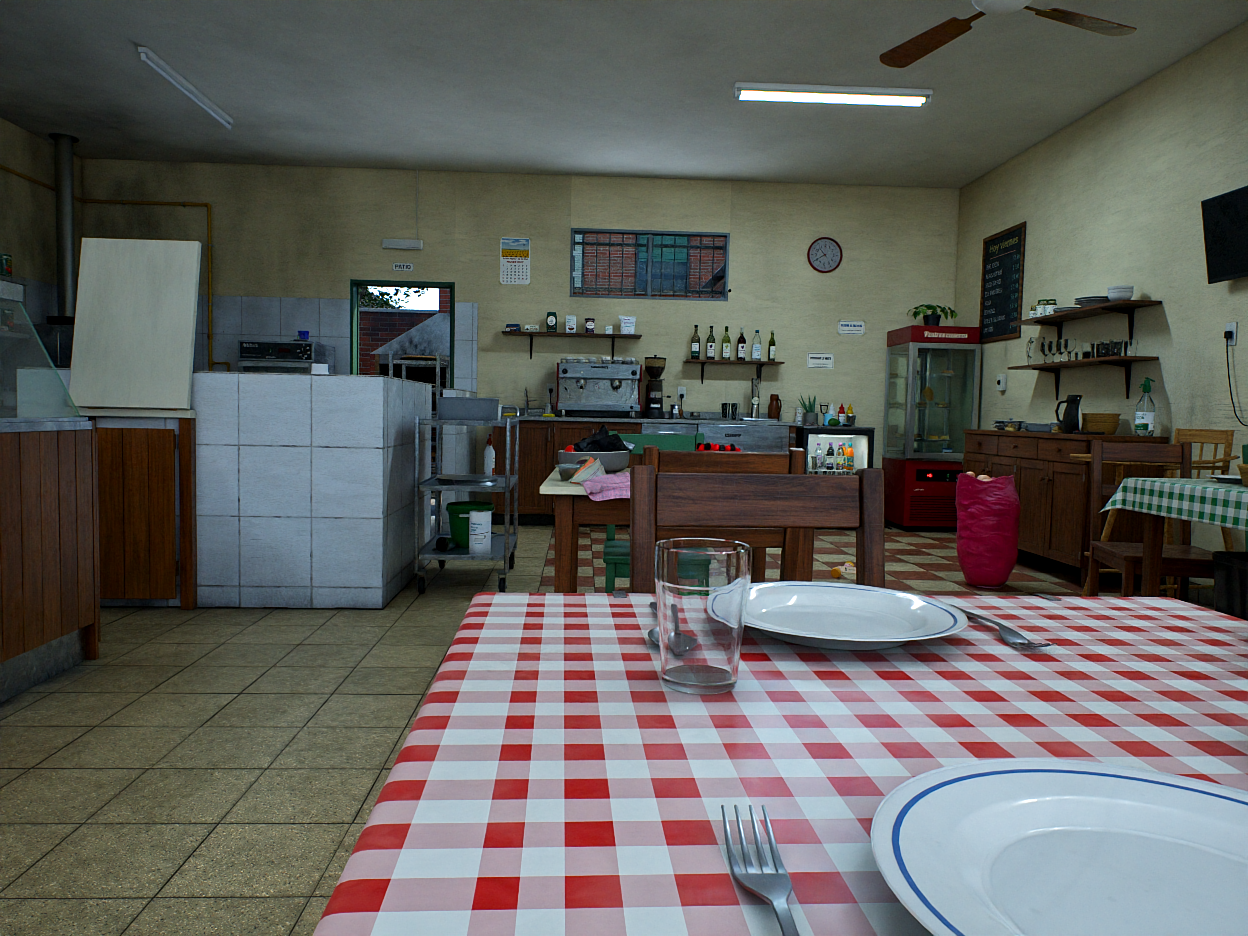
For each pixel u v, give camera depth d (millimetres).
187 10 4506
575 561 3055
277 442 3992
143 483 3878
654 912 352
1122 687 664
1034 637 811
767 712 591
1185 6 4231
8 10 4551
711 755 515
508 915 347
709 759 508
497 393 7593
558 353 7596
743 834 406
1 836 1883
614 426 7060
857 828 427
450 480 4445
